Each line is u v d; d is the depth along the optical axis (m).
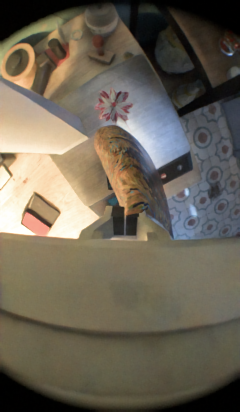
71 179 0.322
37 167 0.357
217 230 1.472
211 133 1.016
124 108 0.249
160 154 0.299
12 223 0.442
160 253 0.053
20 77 0.207
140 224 0.090
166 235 0.073
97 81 0.228
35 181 0.375
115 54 0.235
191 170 0.368
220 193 1.265
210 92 0.233
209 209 1.345
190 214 1.367
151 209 0.110
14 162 0.346
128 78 0.226
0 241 0.053
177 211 1.349
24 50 0.177
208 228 1.454
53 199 0.402
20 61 0.186
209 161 1.126
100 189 0.334
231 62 0.188
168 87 0.504
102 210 0.390
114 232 0.099
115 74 0.222
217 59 0.190
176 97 0.470
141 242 0.059
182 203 1.311
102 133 0.209
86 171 0.314
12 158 0.319
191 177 0.377
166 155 0.299
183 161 0.325
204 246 0.055
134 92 0.240
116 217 0.092
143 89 0.237
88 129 0.273
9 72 0.196
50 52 0.219
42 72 0.215
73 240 0.059
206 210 1.349
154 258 0.050
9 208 0.414
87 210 0.420
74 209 0.418
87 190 0.335
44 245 0.054
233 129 0.936
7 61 0.182
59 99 0.281
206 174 1.180
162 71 0.470
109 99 0.241
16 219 0.434
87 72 0.254
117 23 0.194
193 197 1.283
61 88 0.269
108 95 0.239
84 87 0.232
